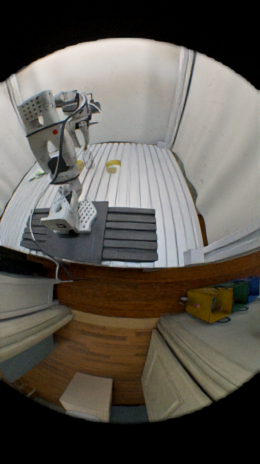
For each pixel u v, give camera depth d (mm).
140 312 840
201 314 570
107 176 354
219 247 163
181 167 687
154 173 382
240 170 121
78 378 328
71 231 222
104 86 174
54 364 429
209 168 243
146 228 232
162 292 915
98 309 846
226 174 162
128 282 959
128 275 985
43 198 322
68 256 200
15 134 212
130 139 473
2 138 146
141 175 358
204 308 565
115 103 271
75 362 518
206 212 275
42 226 240
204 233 1158
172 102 230
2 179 264
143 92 200
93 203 250
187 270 993
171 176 368
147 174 370
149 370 400
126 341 705
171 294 903
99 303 871
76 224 194
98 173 362
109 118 356
